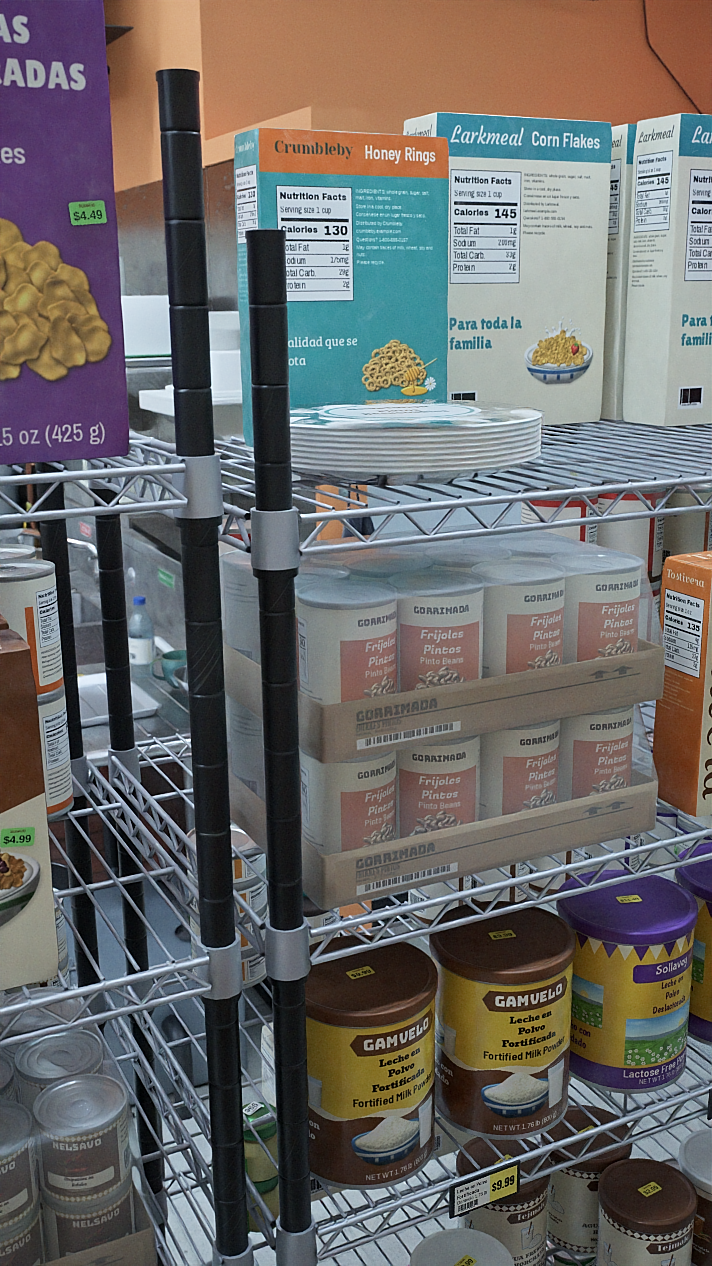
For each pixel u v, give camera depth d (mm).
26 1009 830
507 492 3595
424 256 1175
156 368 2939
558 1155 1308
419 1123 1040
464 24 3201
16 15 713
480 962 1063
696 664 1071
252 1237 2528
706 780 1093
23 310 752
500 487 934
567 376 1348
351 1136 1019
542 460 1098
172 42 3083
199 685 840
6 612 1057
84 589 4135
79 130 743
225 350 2634
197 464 797
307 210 1111
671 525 1486
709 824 1508
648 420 1339
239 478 996
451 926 977
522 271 1292
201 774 857
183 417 793
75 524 4418
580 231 1312
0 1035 828
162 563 3552
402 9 3118
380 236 1149
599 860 1032
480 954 1076
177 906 3154
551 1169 1093
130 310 2989
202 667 836
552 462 1100
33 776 812
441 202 1171
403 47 3142
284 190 1098
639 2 3415
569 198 1297
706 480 988
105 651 1259
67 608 1222
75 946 1320
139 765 1298
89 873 1300
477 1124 1093
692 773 1094
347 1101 1010
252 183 1098
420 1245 1184
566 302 1325
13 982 840
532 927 1121
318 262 1127
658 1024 1136
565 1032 1096
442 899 968
